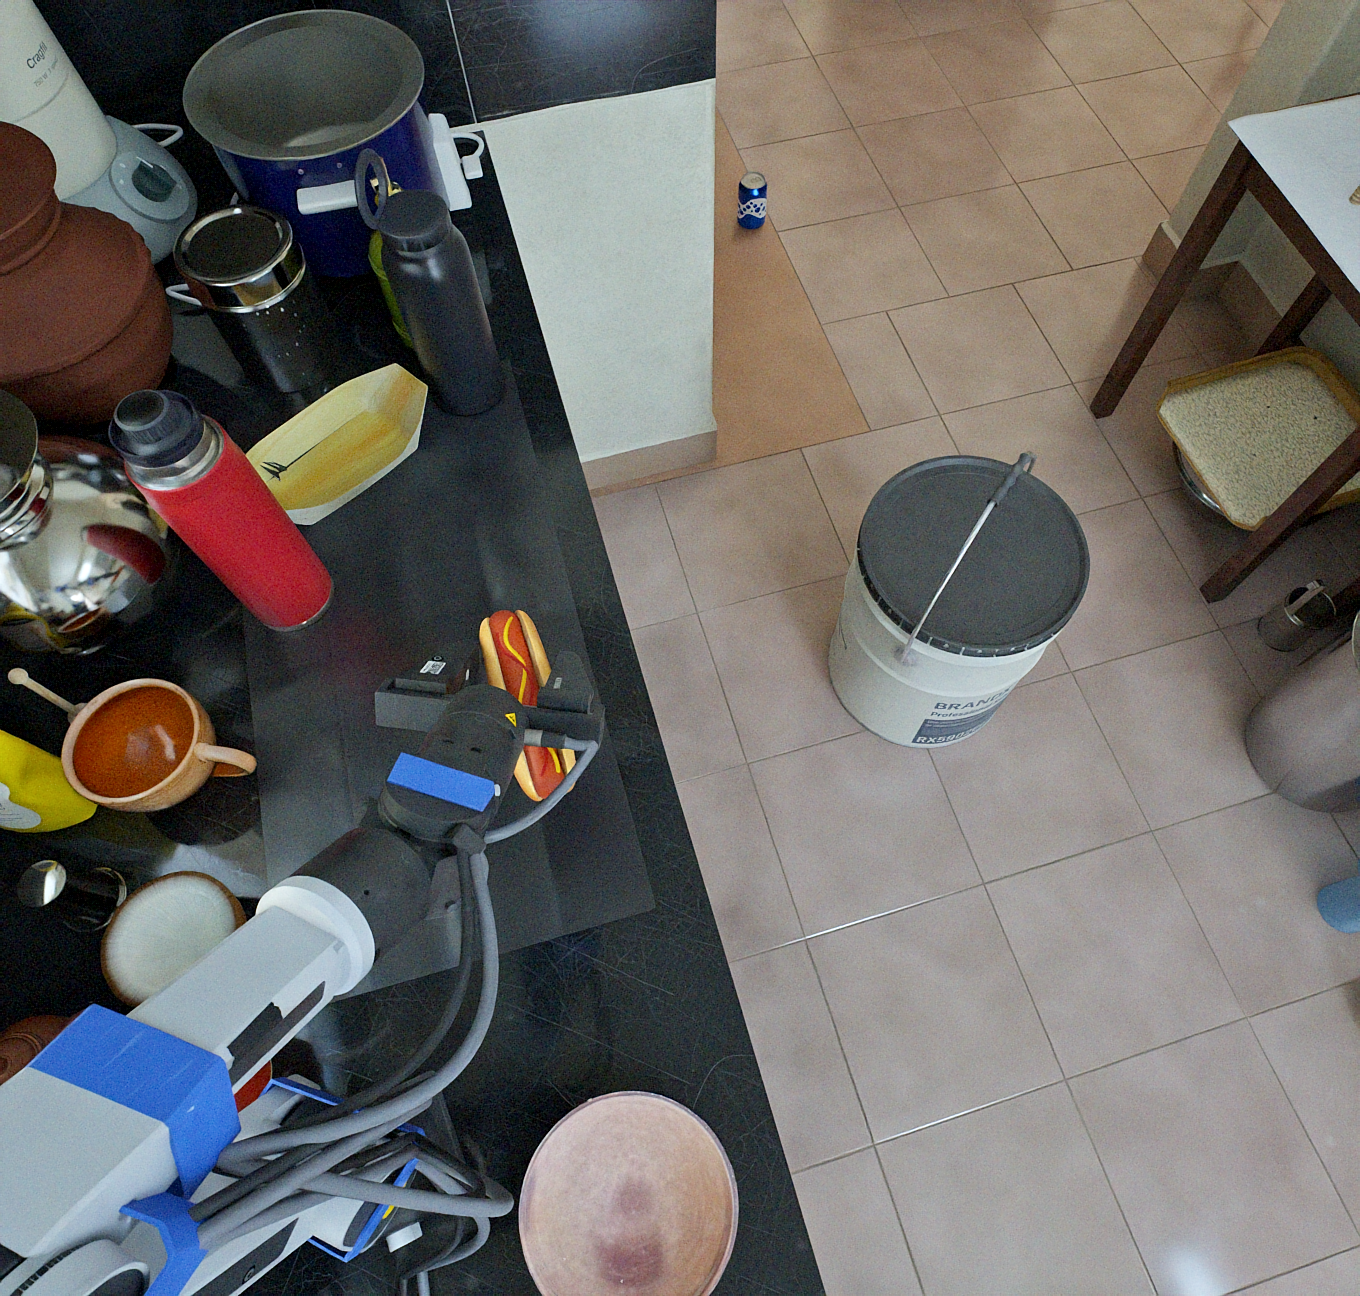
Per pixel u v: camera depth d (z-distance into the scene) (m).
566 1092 0.678
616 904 0.736
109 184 0.982
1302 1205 1.317
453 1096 0.676
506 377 0.971
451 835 0.461
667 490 1.853
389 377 0.926
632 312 1.481
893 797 1.579
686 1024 0.698
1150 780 1.592
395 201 0.772
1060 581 1.306
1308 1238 1.300
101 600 0.738
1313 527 1.817
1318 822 1.559
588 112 1.165
